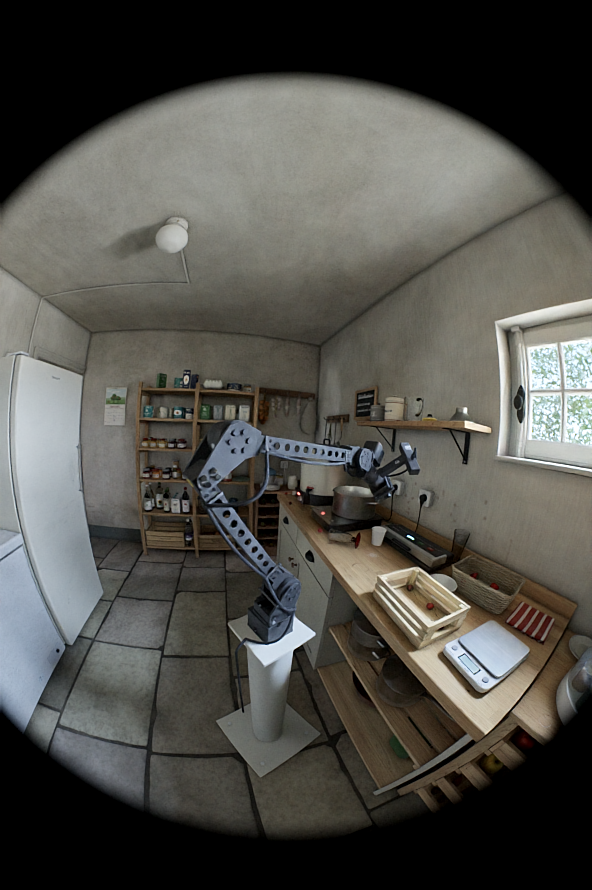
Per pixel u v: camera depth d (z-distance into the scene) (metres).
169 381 2.213
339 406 2.140
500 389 0.691
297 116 0.227
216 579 1.908
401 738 0.342
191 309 1.730
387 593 0.582
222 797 0.247
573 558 0.358
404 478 1.283
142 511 2.043
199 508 2.369
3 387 0.540
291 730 0.631
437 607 0.539
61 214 0.380
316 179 0.521
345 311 1.713
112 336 1.941
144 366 2.110
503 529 0.660
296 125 0.266
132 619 1.196
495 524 0.699
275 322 2.046
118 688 0.648
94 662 0.736
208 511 0.369
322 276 1.261
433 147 0.241
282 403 2.577
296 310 1.781
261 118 0.233
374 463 0.704
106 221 0.565
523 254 0.417
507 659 0.268
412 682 0.490
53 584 0.765
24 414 0.647
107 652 0.848
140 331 2.033
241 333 2.338
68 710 0.368
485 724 0.154
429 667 0.345
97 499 2.115
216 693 0.813
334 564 0.851
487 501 0.751
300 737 0.592
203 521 2.497
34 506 0.726
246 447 0.380
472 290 0.725
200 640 1.182
